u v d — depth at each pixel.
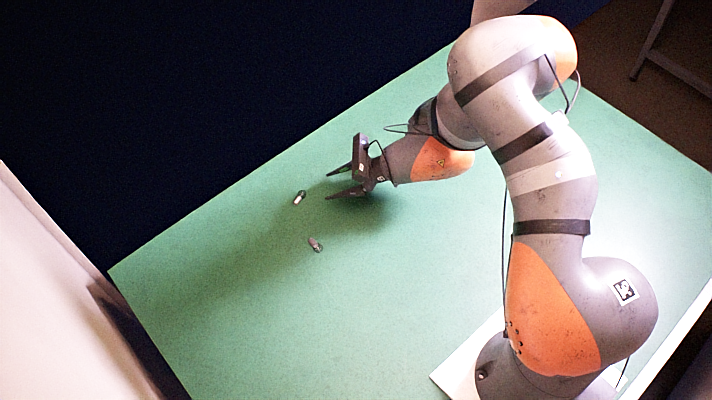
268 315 1.200
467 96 0.790
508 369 0.961
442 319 1.185
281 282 1.246
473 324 1.176
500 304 1.201
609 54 2.894
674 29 3.029
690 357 1.914
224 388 1.107
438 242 1.297
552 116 0.766
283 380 1.115
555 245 0.739
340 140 1.488
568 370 0.731
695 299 1.192
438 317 1.188
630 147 1.454
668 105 2.665
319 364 1.134
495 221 1.327
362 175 1.191
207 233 1.327
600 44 2.943
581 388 0.891
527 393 0.936
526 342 0.744
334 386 1.106
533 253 0.754
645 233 1.295
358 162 1.203
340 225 1.331
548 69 0.787
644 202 1.348
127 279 1.257
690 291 1.201
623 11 3.125
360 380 1.112
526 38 0.769
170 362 1.140
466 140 0.987
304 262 1.275
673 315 1.169
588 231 0.753
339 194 1.292
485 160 1.437
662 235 1.290
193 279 1.255
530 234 0.766
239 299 1.224
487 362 1.060
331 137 1.495
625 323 0.711
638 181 1.387
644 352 1.123
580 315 0.713
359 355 1.143
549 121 0.760
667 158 1.430
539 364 0.741
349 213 1.351
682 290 1.203
